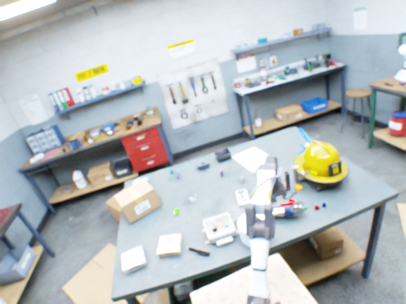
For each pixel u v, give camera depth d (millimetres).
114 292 1069
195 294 950
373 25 2750
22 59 2975
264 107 3959
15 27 2804
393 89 2204
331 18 3408
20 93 3145
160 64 3380
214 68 3523
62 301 2010
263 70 3497
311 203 1259
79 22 2943
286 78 3367
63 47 3027
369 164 2591
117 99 3465
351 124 3490
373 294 1434
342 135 3299
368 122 3391
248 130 3810
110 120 3572
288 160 1681
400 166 2406
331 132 3457
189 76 3505
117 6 2955
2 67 2960
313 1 3370
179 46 3318
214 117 3869
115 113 3543
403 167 2379
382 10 2563
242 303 865
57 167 3707
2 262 2169
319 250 1583
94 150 3714
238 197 1435
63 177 3796
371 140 2790
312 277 1490
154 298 1860
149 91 3508
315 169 1272
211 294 933
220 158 1891
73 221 3137
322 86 3999
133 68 3330
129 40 3167
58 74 3155
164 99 3577
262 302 722
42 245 2481
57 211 3473
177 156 4026
